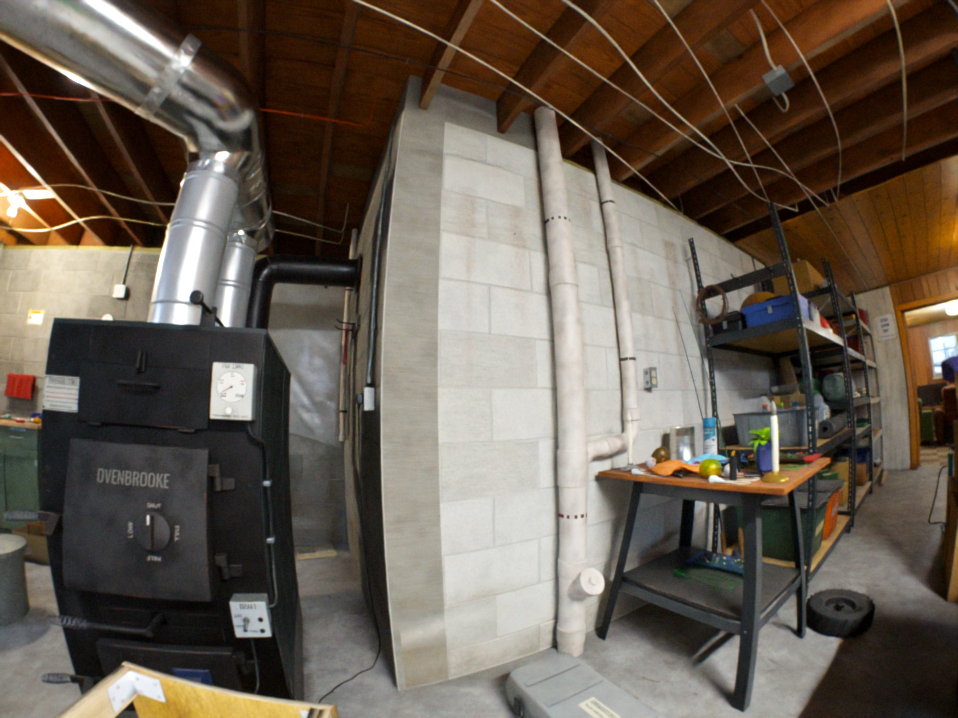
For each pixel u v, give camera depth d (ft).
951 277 7.163
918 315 13.284
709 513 6.196
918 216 5.187
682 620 4.388
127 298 6.858
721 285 6.042
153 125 4.305
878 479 8.716
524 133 5.472
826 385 7.263
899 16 1.894
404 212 4.268
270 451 3.065
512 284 4.820
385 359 3.909
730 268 8.069
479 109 5.132
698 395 6.438
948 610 2.009
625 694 2.612
